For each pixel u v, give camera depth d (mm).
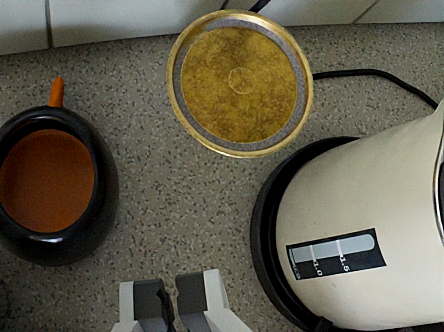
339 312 356
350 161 342
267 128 320
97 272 326
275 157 440
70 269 314
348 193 320
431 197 260
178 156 391
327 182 348
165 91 398
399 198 278
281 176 417
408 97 541
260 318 391
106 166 305
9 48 310
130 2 332
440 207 255
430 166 268
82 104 353
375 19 528
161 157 382
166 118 393
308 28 495
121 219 350
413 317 315
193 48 306
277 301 385
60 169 321
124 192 357
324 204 338
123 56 383
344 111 492
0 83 312
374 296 312
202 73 304
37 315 287
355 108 500
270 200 407
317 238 338
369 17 517
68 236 272
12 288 282
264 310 395
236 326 131
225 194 405
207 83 304
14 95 318
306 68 343
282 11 441
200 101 299
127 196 358
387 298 306
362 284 313
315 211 345
